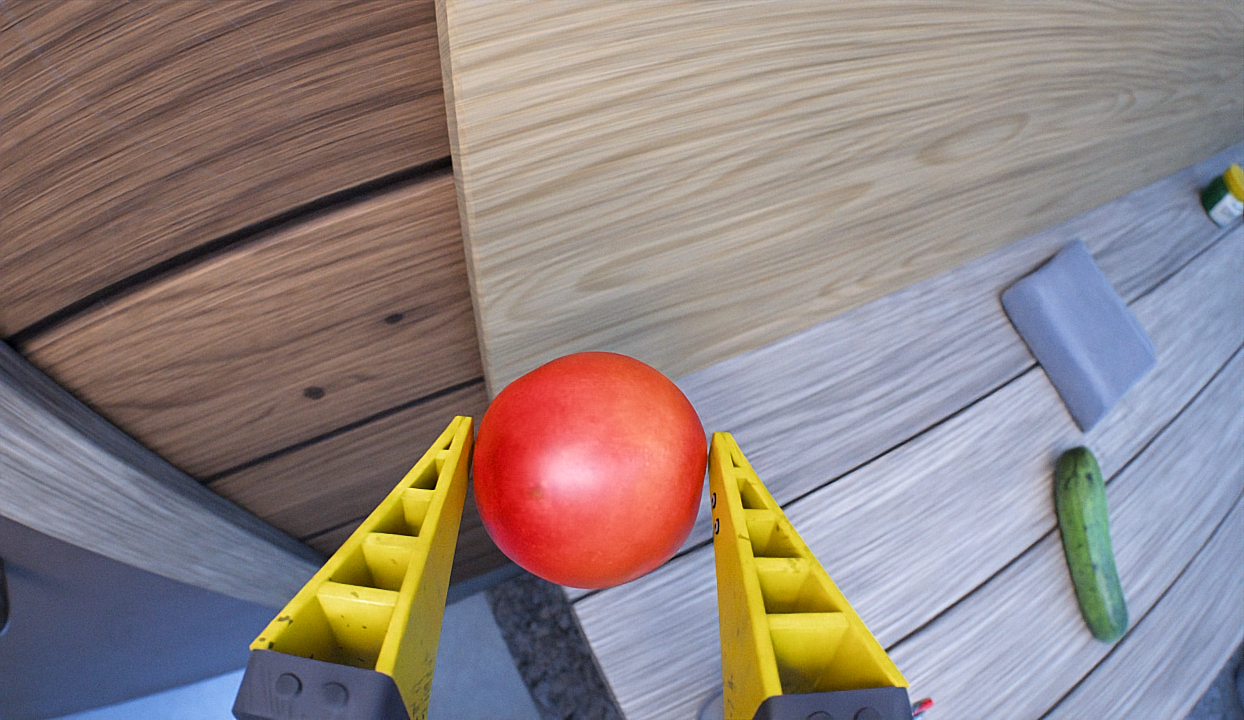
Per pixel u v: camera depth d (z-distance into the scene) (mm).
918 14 223
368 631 112
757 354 513
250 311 251
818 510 466
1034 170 435
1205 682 417
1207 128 584
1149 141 511
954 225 463
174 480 316
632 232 286
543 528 141
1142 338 540
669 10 181
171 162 170
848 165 312
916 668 421
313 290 260
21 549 320
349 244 246
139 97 145
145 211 179
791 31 209
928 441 496
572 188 241
